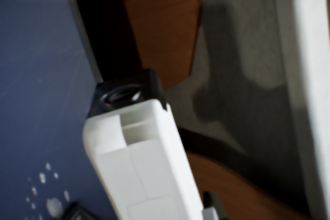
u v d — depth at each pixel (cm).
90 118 12.0
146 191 12.2
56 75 34.7
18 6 32.2
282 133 36.9
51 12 33.7
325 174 30.4
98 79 37.1
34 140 34.4
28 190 34.7
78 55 35.6
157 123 11.2
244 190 38.0
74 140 36.4
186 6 40.5
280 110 35.9
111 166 11.6
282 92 34.8
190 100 48.9
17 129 33.4
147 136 11.2
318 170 30.4
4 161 33.2
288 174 38.6
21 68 33.0
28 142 34.1
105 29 56.3
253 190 36.8
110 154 11.4
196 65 44.6
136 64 53.3
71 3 34.7
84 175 37.5
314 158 30.1
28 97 33.6
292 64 28.1
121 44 54.4
